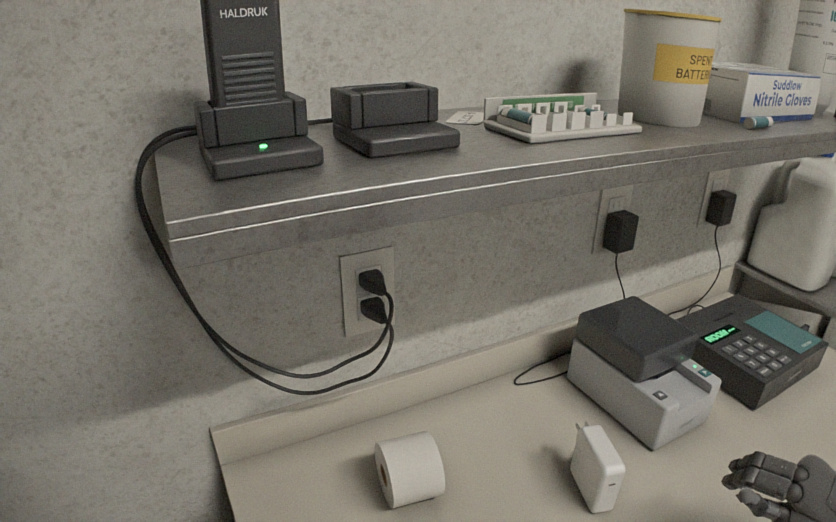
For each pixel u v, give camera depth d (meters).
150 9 0.439
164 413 0.619
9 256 0.466
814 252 0.928
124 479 0.629
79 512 0.617
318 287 0.646
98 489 0.617
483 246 0.738
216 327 0.605
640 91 0.566
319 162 0.398
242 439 0.669
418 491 0.589
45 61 0.415
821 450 0.670
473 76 0.620
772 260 1.012
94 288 0.520
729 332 0.851
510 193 0.411
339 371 0.715
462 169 0.392
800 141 0.590
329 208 0.347
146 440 0.622
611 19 0.675
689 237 0.966
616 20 0.679
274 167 0.383
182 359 0.601
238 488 0.640
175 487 0.671
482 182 0.395
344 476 0.664
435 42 0.580
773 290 1.068
